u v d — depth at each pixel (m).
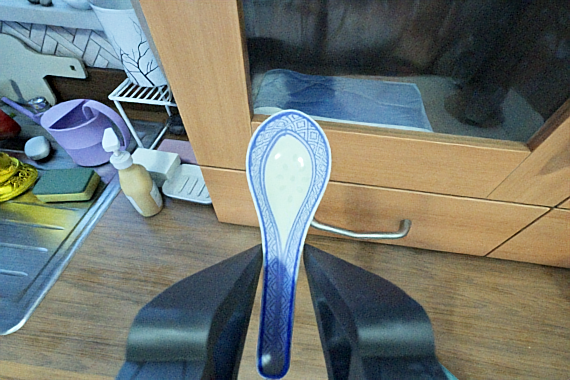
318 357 0.382
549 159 0.299
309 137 0.154
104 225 0.507
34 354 0.376
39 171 0.592
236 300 0.089
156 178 0.547
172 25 0.240
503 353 0.392
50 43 0.630
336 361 0.093
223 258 0.472
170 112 0.691
